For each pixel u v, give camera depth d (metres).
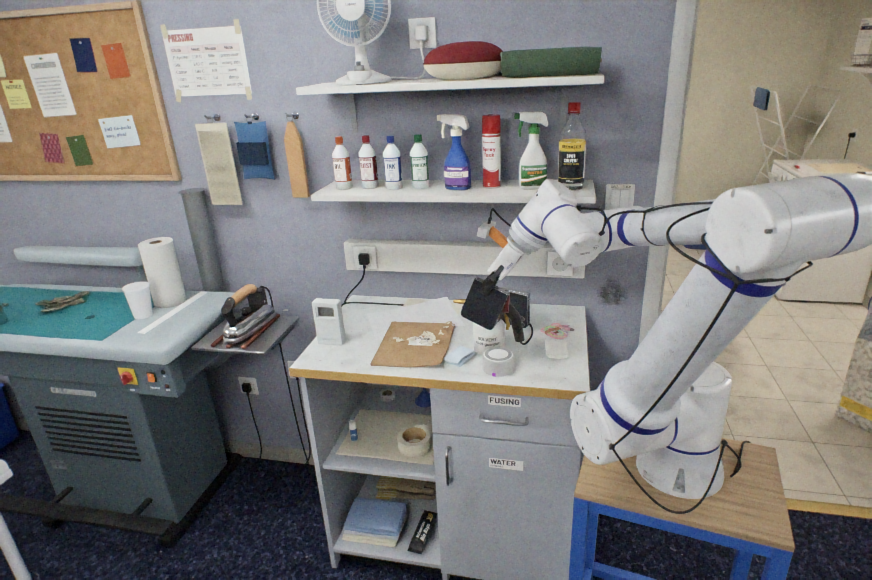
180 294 2.016
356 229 2.021
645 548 2.028
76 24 1.926
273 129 1.937
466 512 1.742
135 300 1.882
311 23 1.767
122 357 1.757
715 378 1.246
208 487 2.372
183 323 1.873
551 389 1.482
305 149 1.941
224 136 1.933
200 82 1.925
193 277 2.266
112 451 2.097
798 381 2.939
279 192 2.029
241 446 2.581
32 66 2.026
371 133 1.867
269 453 2.559
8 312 2.029
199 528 2.219
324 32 1.769
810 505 2.167
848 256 3.601
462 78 1.564
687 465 1.286
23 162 2.205
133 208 2.196
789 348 3.247
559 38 1.631
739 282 0.778
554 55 1.470
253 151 1.911
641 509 1.278
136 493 2.172
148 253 1.914
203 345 1.803
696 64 4.657
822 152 4.394
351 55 1.780
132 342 1.764
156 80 1.943
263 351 1.746
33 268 2.436
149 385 1.797
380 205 1.963
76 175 2.167
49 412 2.092
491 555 1.793
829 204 0.741
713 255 0.812
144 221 2.209
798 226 0.723
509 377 1.545
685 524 1.247
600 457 1.201
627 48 1.603
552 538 1.708
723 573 1.919
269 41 1.818
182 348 1.788
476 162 1.829
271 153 1.974
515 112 1.740
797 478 2.307
